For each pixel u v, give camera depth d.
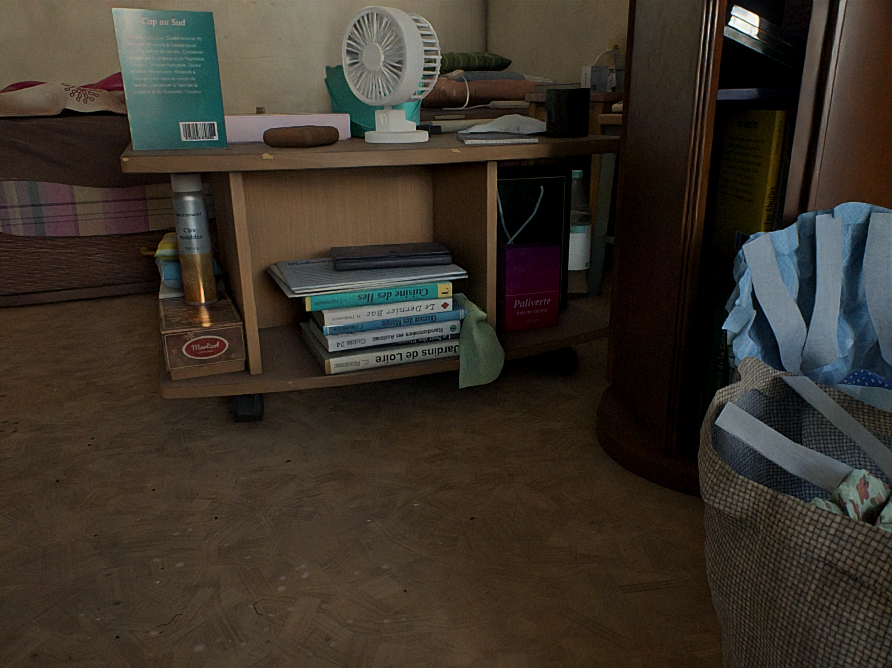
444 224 1.351
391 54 1.117
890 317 0.747
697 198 0.824
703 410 0.993
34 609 0.747
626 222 1.071
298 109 2.882
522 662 0.665
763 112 0.885
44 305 1.861
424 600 0.748
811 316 0.763
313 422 1.163
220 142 1.114
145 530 0.879
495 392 1.271
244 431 1.136
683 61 0.840
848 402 0.576
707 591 0.756
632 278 1.051
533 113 2.129
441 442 1.089
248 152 1.006
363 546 0.839
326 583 0.776
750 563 0.399
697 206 0.827
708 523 0.442
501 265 1.292
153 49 1.043
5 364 1.446
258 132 1.208
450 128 1.491
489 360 1.175
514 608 0.734
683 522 0.878
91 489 0.974
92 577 0.795
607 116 1.720
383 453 1.058
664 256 0.919
